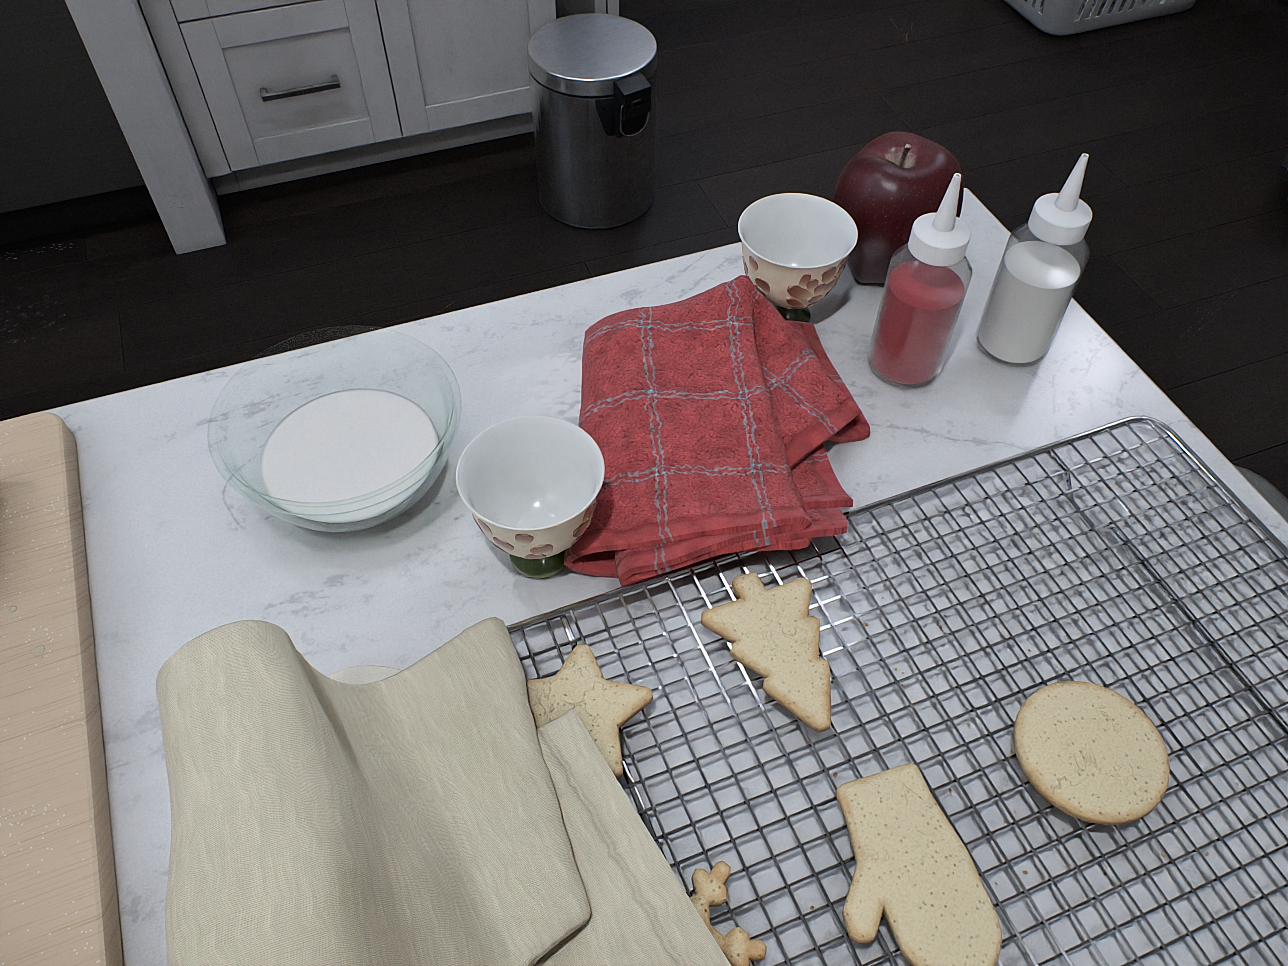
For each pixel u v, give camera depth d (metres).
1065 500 0.560
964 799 0.454
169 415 0.592
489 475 0.509
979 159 2.334
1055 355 0.631
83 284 2.034
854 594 0.521
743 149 2.349
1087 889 0.431
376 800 0.371
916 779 0.435
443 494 0.558
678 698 0.484
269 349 1.925
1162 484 0.568
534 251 2.113
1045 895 0.429
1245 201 2.246
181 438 0.581
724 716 0.478
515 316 0.648
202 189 2.010
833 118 2.433
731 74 2.550
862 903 0.403
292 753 0.341
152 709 0.477
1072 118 2.444
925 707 0.482
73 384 1.863
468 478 0.489
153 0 1.805
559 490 0.523
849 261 0.654
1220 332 1.983
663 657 0.497
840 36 2.673
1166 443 0.587
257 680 0.354
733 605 0.488
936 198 0.603
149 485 0.560
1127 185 2.278
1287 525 0.551
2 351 1.914
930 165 0.603
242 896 0.306
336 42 1.979
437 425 0.589
